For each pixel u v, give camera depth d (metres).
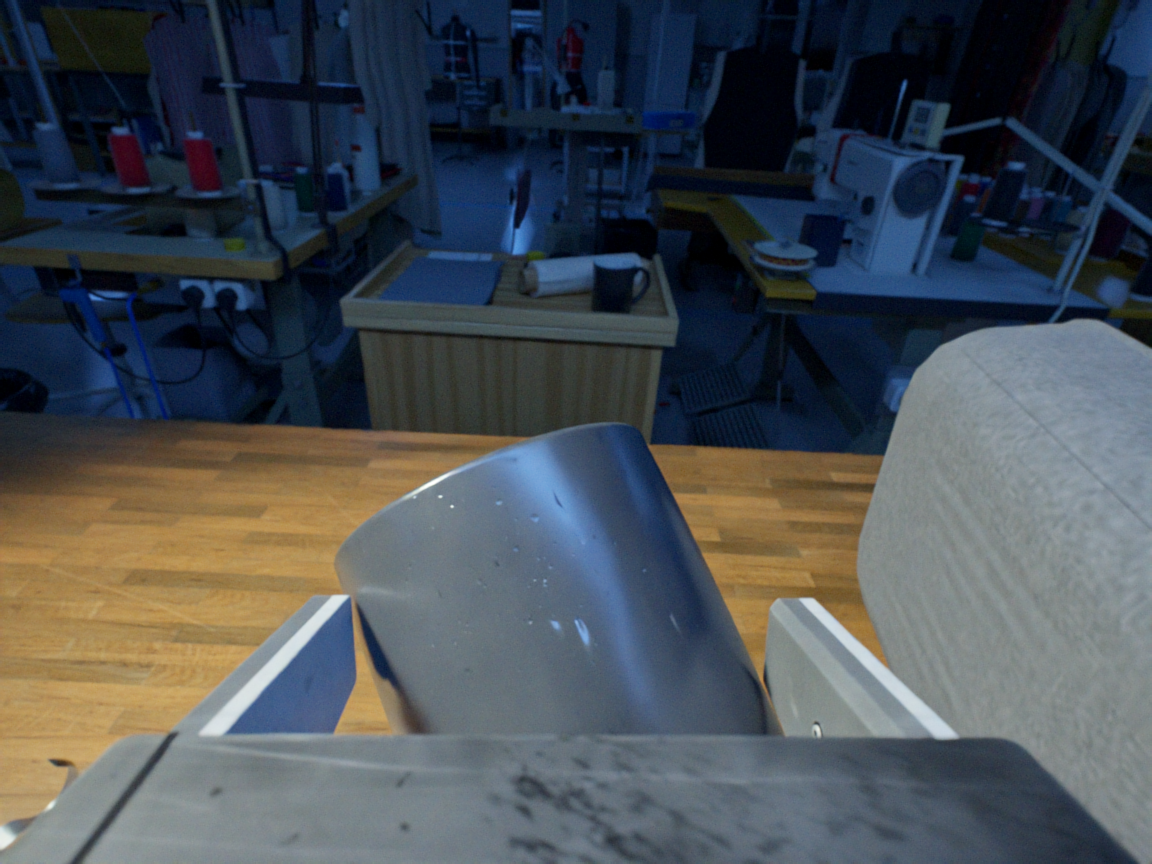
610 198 6.177
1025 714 0.241
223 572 0.565
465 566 0.111
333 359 2.703
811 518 0.672
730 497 0.698
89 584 0.545
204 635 0.504
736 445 1.974
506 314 1.091
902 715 0.084
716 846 0.050
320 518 0.635
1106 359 0.288
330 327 1.898
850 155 1.568
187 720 0.081
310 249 1.473
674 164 8.502
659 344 1.107
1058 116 2.358
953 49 8.888
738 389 2.259
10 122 8.788
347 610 0.124
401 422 1.233
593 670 0.106
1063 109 2.337
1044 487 0.244
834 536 0.647
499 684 0.106
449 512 0.114
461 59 7.170
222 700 0.086
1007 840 0.051
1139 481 0.218
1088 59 2.940
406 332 1.133
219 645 0.496
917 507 0.343
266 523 0.625
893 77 2.467
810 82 3.383
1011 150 2.419
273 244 1.311
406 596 0.115
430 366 1.167
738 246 1.585
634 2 8.791
